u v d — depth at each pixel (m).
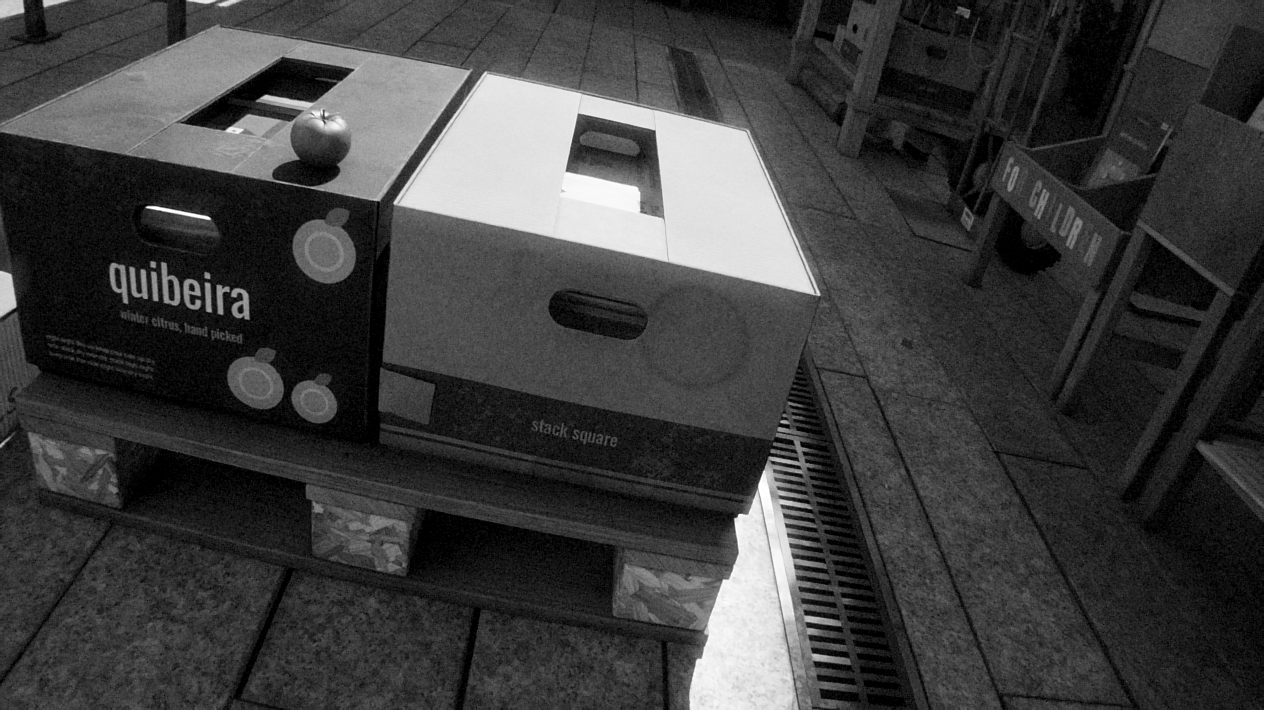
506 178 0.817
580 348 0.762
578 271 0.728
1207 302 1.462
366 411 0.808
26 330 0.776
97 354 0.785
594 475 0.830
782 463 1.215
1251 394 1.500
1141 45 3.797
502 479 0.838
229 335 0.768
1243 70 1.231
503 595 0.865
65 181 0.701
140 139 0.727
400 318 0.758
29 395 0.774
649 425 0.799
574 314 0.791
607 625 0.872
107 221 0.716
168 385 0.799
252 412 0.810
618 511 0.834
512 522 0.809
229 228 0.717
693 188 0.908
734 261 0.760
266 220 0.714
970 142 2.517
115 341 0.776
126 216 0.713
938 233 2.319
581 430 0.804
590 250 0.720
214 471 0.919
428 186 0.761
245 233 0.719
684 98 3.035
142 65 0.915
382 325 0.813
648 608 0.861
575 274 0.730
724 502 0.841
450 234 0.718
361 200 0.706
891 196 2.528
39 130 0.701
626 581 0.843
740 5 5.640
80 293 0.752
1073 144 1.863
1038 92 5.798
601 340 0.757
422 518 0.911
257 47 1.061
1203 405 1.153
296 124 0.720
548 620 0.871
